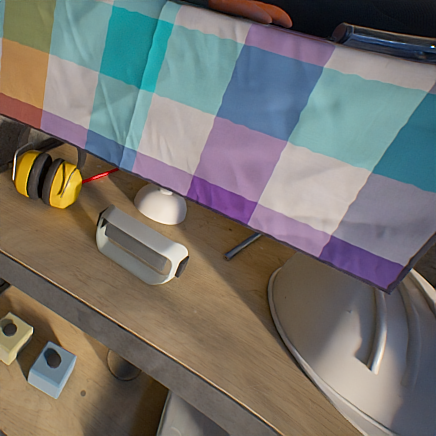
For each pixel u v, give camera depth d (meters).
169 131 0.372
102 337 0.522
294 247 0.351
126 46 0.364
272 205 0.348
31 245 0.597
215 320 0.551
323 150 0.313
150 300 0.554
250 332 0.548
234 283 0.635
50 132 0.446
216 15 0.325
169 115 0.366
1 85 0.453
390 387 0.469
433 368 0.462
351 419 0.475
